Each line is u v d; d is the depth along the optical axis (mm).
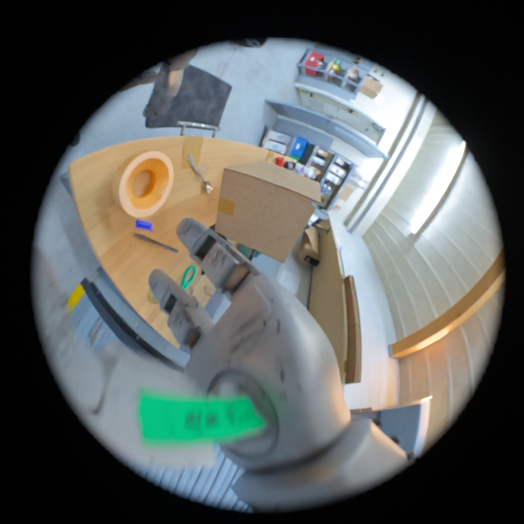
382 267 1896
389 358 922
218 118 767
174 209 217
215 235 96
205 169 229
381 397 631
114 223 103
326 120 1074
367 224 2656
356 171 1991
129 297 178
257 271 83
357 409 554
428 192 949
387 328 1188
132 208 106
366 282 1596
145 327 544
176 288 104
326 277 891
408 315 1095
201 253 104
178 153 140
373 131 1539
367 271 1817
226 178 309
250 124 1253
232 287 93
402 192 1610
